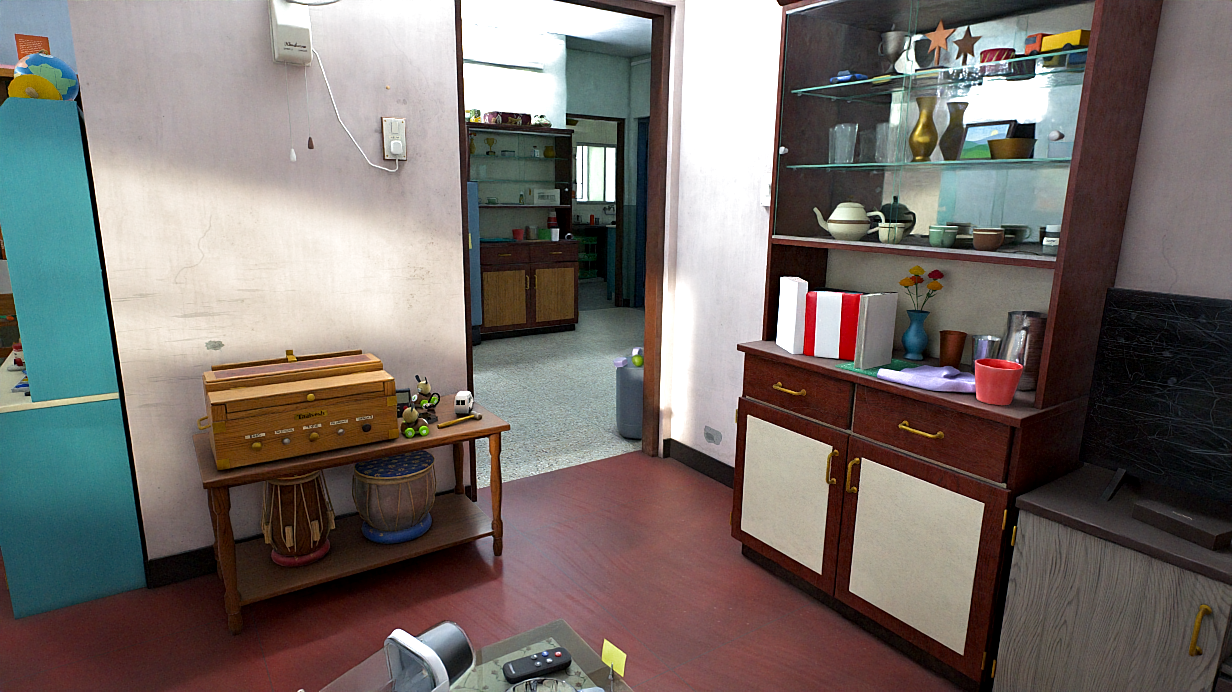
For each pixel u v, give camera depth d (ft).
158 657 6.270
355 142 7.628
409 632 6.681
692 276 10.320
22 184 6.210
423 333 8.535
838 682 6.088
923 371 6.416
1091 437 5.499
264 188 7.263
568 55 22.773
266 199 7.293
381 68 7.692
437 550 7.633
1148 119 5.499
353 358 7.405
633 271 25.620
